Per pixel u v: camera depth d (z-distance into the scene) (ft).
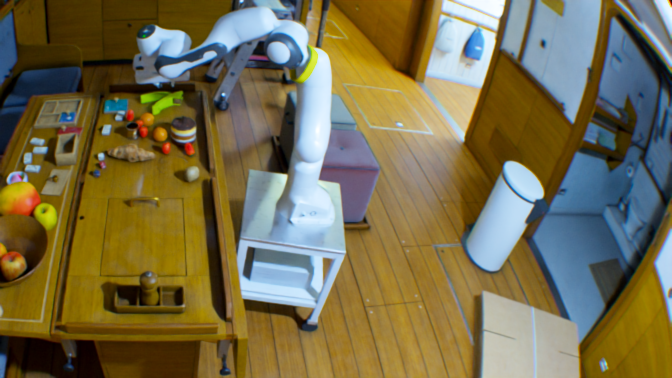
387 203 8.404
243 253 5.350
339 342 6.186
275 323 6.390
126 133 5.366
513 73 7.820
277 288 5.937
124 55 11.479
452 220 8.202
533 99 7.231
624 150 6.471
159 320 3.585
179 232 4.277
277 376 5.781
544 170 7.147
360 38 15.004
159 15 10.731
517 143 8.089
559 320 5.945
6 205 4.023
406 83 12.590
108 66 11.757
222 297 3.786
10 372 4.816
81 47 11.154
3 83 8.319
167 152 5.056
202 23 10.988
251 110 10.405
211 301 3.749
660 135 5.636
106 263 3.959
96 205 4.465
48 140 5.218
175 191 4.676
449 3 11.280
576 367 5.136
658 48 2.014
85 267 3.909
